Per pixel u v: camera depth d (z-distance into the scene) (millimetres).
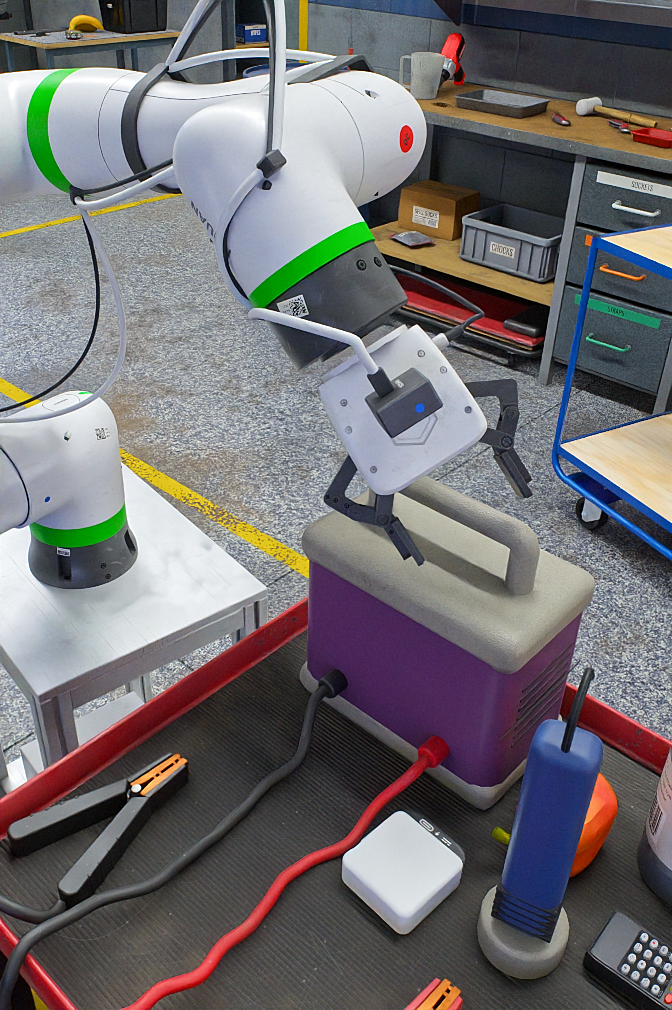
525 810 622
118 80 874
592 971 695
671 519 2335
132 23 5325
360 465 686
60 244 4652
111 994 675
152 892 728
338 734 889
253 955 703
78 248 4609
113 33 5358
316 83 701
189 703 911
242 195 632
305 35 4310
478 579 771
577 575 780
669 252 2231
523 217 3715
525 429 3186
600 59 3436
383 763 861
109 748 846
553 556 805
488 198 3998
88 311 3939
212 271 4394
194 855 761
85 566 1278
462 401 681
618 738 885
